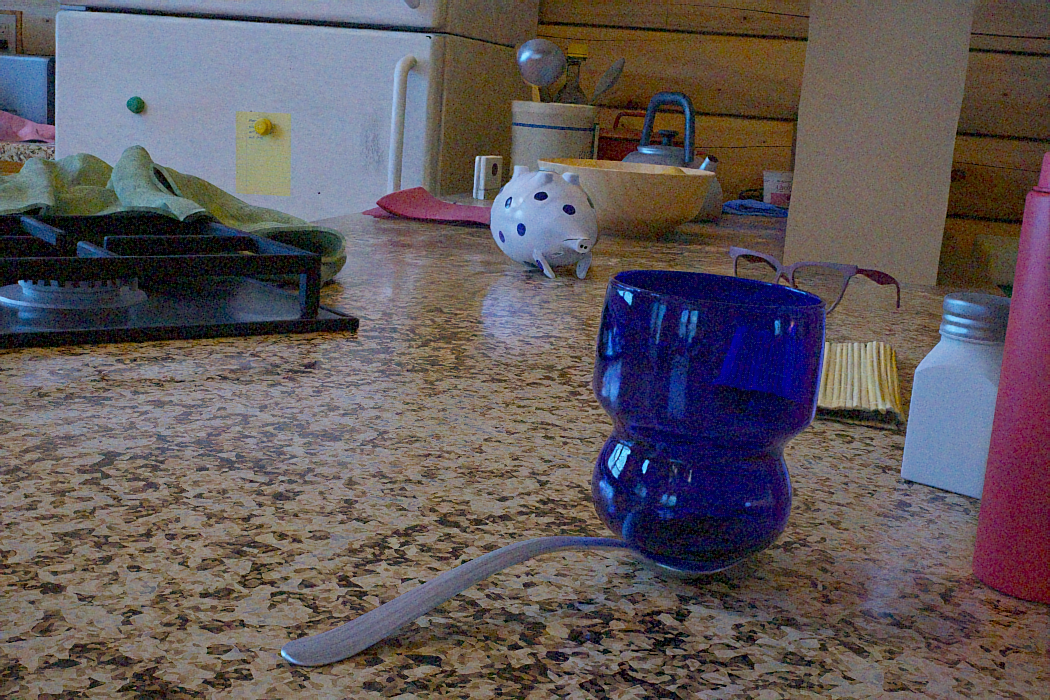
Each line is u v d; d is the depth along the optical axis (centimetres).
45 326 82.2
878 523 57.5
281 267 91.3
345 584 45.9
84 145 242.0
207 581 45.2
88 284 92.1
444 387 77.3
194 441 62.1
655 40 290.3
